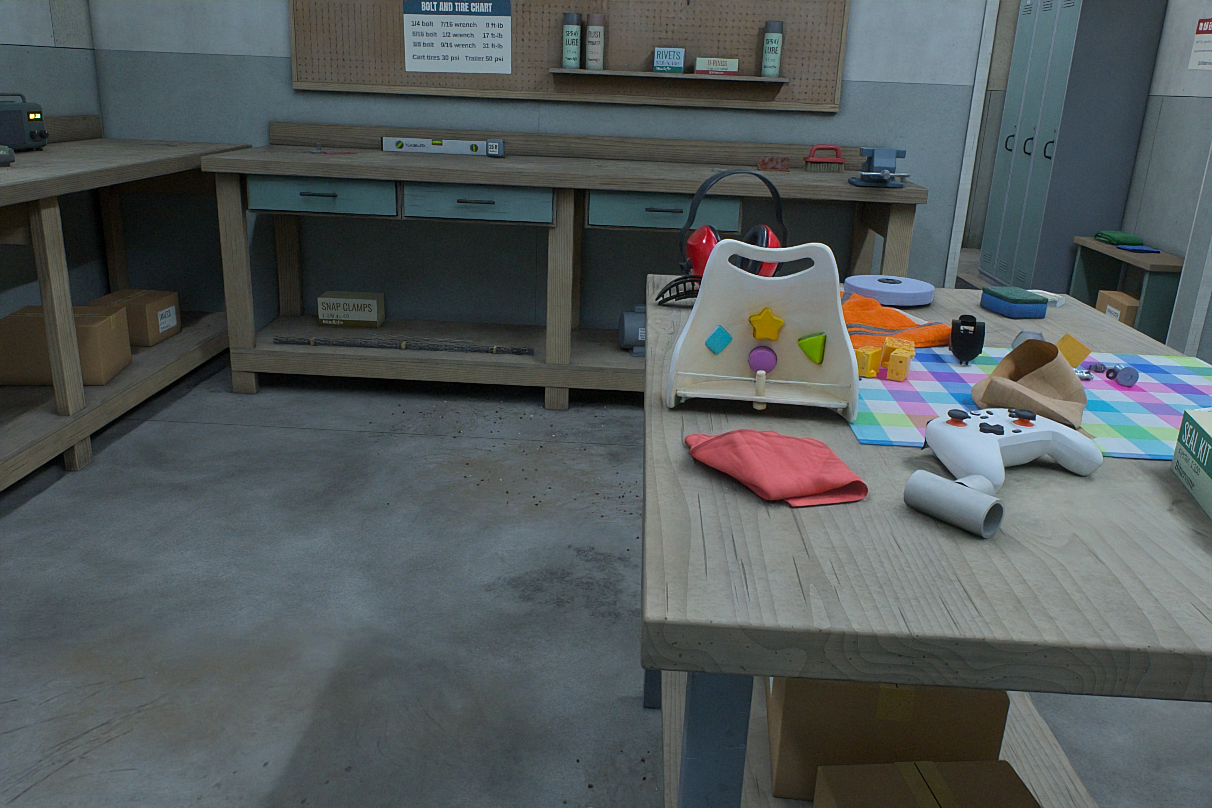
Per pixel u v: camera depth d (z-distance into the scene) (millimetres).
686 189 3362
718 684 697
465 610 2299
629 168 3622
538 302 4204
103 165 2987
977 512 765
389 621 2240
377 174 3392
